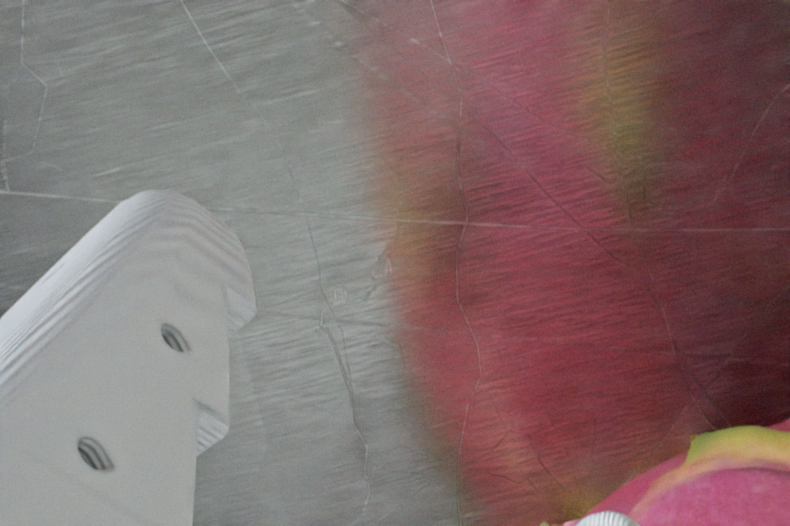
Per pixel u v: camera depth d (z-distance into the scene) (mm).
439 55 148
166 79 148
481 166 156
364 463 180
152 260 74
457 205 159
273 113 151
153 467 64
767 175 160
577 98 152
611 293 168
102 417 64
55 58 146
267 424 175
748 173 159
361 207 158
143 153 153
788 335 173
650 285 167
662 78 152
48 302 69
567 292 167
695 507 132
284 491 182
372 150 154
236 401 173
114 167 153
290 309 166
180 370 70
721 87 153
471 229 161
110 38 145
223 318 75
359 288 165
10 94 148
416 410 176
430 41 147
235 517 184
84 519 59
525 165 157
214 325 74
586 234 163
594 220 161
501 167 157
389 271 164
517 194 159
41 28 144
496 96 152
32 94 148
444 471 182
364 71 149
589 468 183
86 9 143
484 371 173
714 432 147
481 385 174
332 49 147
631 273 166
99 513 60
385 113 152
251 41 146
